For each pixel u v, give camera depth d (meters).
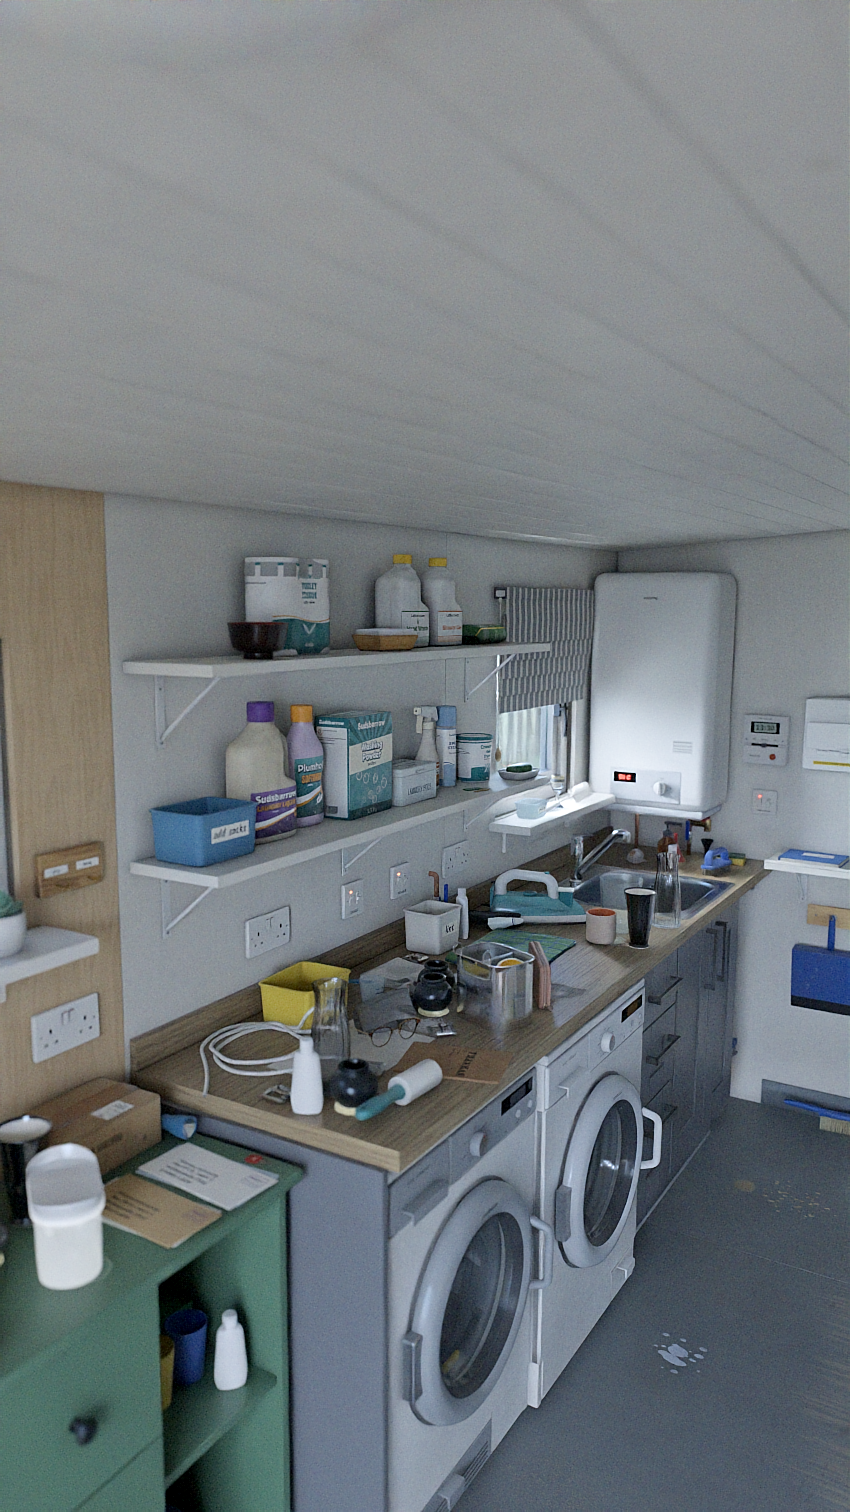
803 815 3.851
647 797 3.838
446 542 3.013
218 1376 1.909
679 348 1.208
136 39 0.423
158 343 1.072
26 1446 1.431
